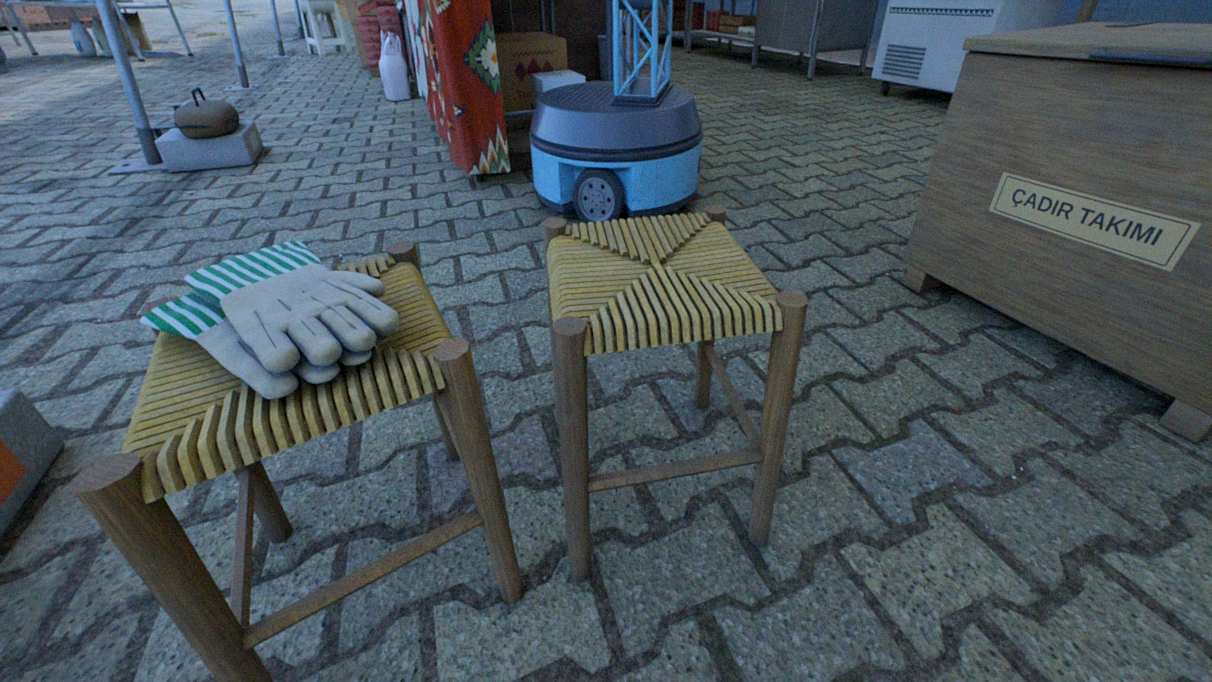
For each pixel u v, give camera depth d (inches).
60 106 119.09
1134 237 33.17
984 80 39.36
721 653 22.88
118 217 65.41
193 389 17.14
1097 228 34.76
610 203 59.20
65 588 25.84
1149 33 36.28
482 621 24.01
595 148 55.49
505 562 23.06
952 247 44.30
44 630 24.24
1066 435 33.28
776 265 53.35
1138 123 32.02
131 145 93.16
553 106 57.77
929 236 46.12
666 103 58.40
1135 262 33.38
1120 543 27.15
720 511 28.88
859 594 24.85
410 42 141.40
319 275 19.79
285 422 15.51
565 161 57.47
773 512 28.77
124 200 70.35
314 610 18.51
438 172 80.25
